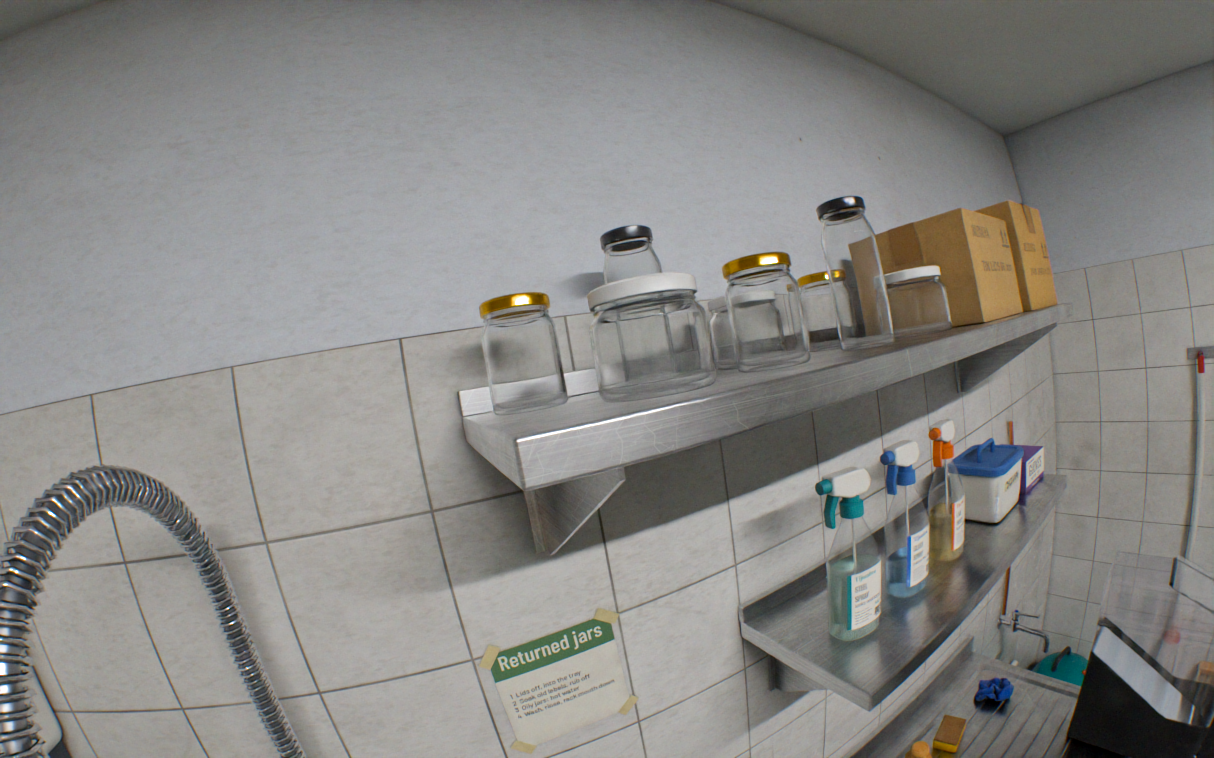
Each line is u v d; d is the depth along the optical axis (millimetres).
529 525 534
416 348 496
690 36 685
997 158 1256
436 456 498
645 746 574
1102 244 1071
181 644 354
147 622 339
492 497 519
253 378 422
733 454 654
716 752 623
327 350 457
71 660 278
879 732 787
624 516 582
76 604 297
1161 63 606
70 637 284
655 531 598
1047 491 710
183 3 367
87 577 310
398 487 479
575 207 582
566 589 546
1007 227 636
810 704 711
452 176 521
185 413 387
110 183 345
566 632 540
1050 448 1303
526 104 563
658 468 605
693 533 621
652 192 629
